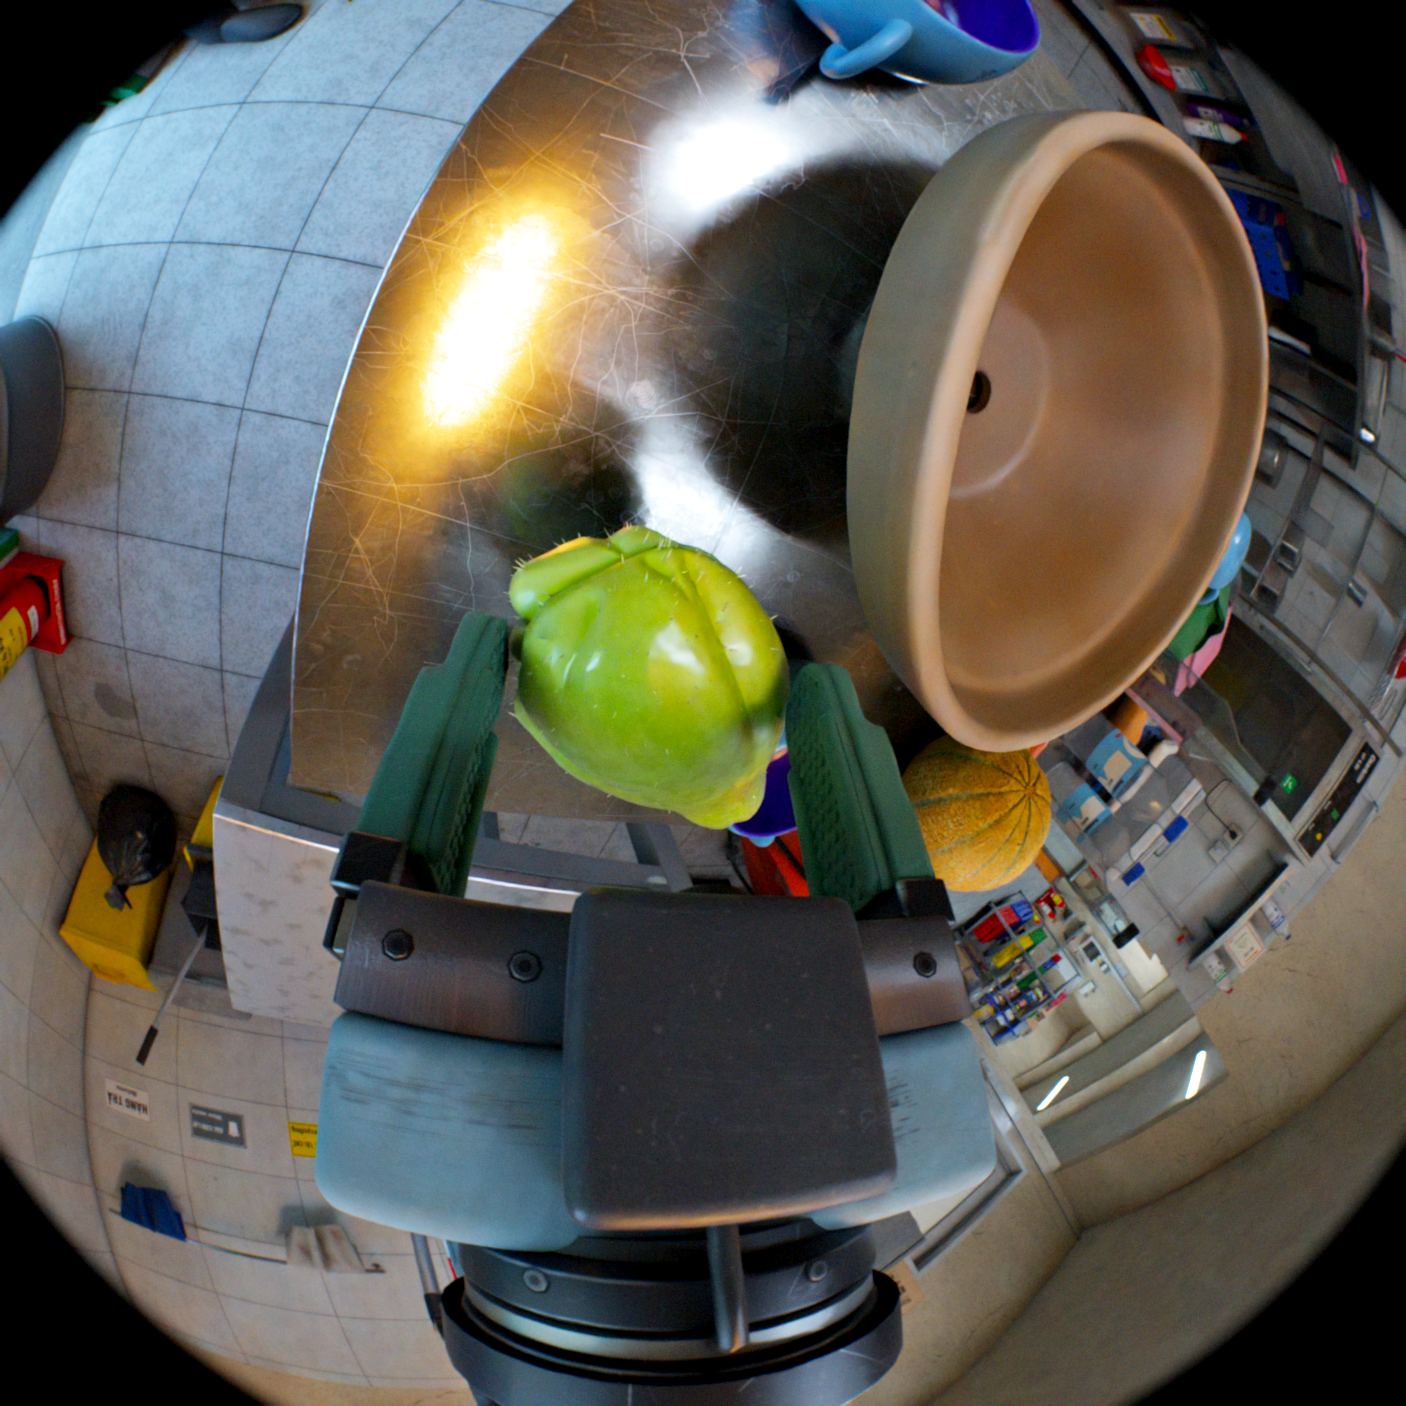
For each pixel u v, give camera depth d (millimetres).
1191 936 1568
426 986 55
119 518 560
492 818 1056
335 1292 430
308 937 386
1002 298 186
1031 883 5625
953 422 96
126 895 739
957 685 211
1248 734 1539
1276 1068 861
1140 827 1586
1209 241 84
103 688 712
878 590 144
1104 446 229
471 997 56
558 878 474
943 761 379
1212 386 155
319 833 330
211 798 941
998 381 220
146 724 827
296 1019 492
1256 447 151
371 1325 384
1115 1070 3273
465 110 411
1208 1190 709
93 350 323
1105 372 201
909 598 129
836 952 50
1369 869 800
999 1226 1299
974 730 184
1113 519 241
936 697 159
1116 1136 2179
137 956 721
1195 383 163
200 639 804
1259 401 132
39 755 577
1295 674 1201
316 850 323
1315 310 689
